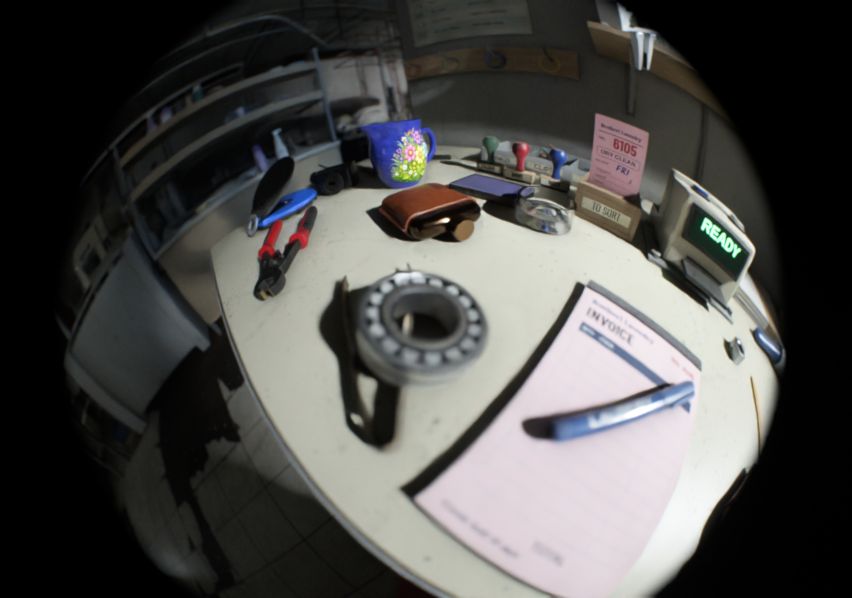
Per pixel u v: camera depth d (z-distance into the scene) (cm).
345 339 17.6
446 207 24.4
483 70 36.9
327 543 59.8
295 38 112.5
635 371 11.5
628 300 16.4
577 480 8.4
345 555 56.3
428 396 14.0
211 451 84.9
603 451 8.9
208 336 143.7
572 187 34.9
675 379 9.9
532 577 5.0
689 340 12.0
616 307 15.3
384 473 11.0
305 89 272.4
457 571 6.6
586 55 17.9
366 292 14.3
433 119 60.1
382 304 14.0
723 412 5.9
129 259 59.4
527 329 16.2
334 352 16.9
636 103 19.2
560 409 11.3
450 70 39.5
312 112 318.8
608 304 15.6
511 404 12.1
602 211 23.2
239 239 37.2
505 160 41.2
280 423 13.3
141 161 102.6
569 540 6.1
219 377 121.7
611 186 21.1
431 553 7.6
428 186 27.4
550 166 35.6
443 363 12.8
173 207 170.6
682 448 6.5
